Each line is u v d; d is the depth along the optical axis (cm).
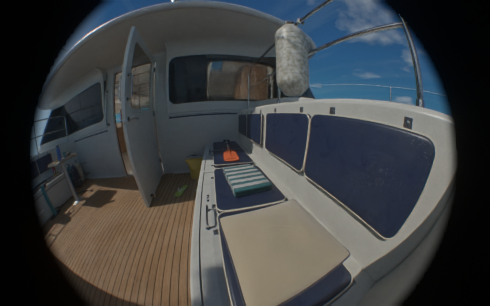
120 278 28.2
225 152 121.7
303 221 29.9
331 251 20.3
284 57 43.8
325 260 18.7
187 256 62.7
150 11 32.9
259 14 65.3
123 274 32.1
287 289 14.8
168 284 40.1
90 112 94.6
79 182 91.8
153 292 31.3
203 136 178.6
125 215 82.7
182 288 40.3
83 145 107.4
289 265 18.9
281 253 21.8
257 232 28.3
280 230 27.9
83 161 115.1
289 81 47.6
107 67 78.5
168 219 92.7
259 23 79.6
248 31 95.7
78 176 90.6
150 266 47.2
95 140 118.4
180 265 55.0
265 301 13.2
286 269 18.2
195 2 42.5
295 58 41.6
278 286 15.5
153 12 35.9
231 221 34.4
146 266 46.0
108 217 71.2
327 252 20.2
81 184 96.6
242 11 61.1
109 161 141.5
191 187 147.2
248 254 23.1
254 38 111.3
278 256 21.2
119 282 25.2
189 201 121.0
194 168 161.0
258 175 69.6
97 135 117.8
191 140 175.9
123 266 37.5
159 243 67.1
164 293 33.6
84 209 61.9
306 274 16.7
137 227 74.7
